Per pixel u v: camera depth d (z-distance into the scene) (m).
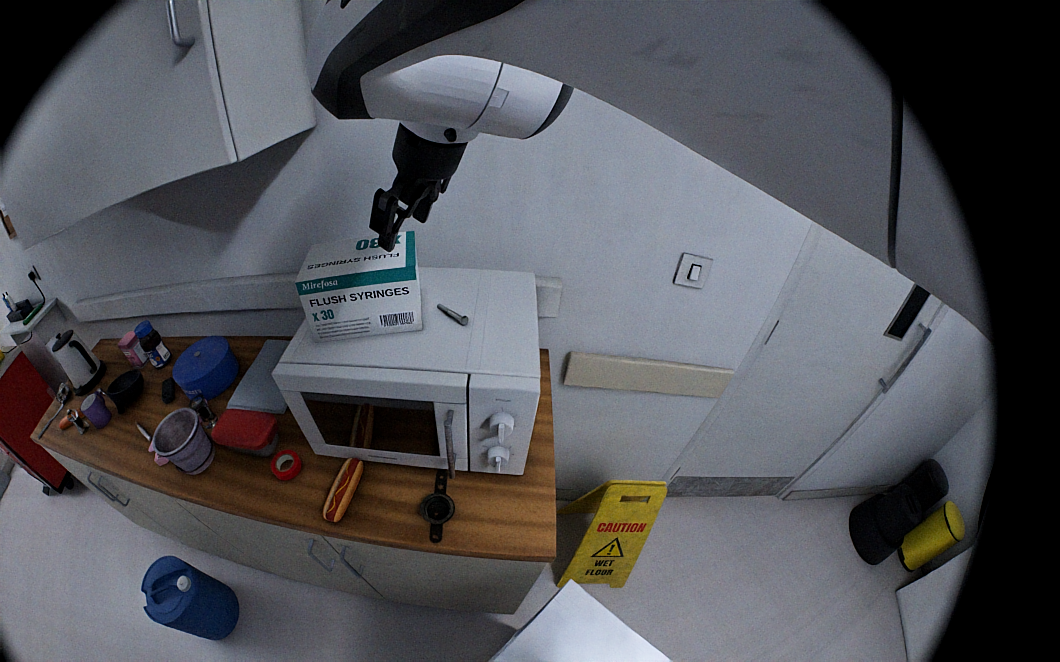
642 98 0.065
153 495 0.827
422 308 0.697
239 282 0.889
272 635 1.245
